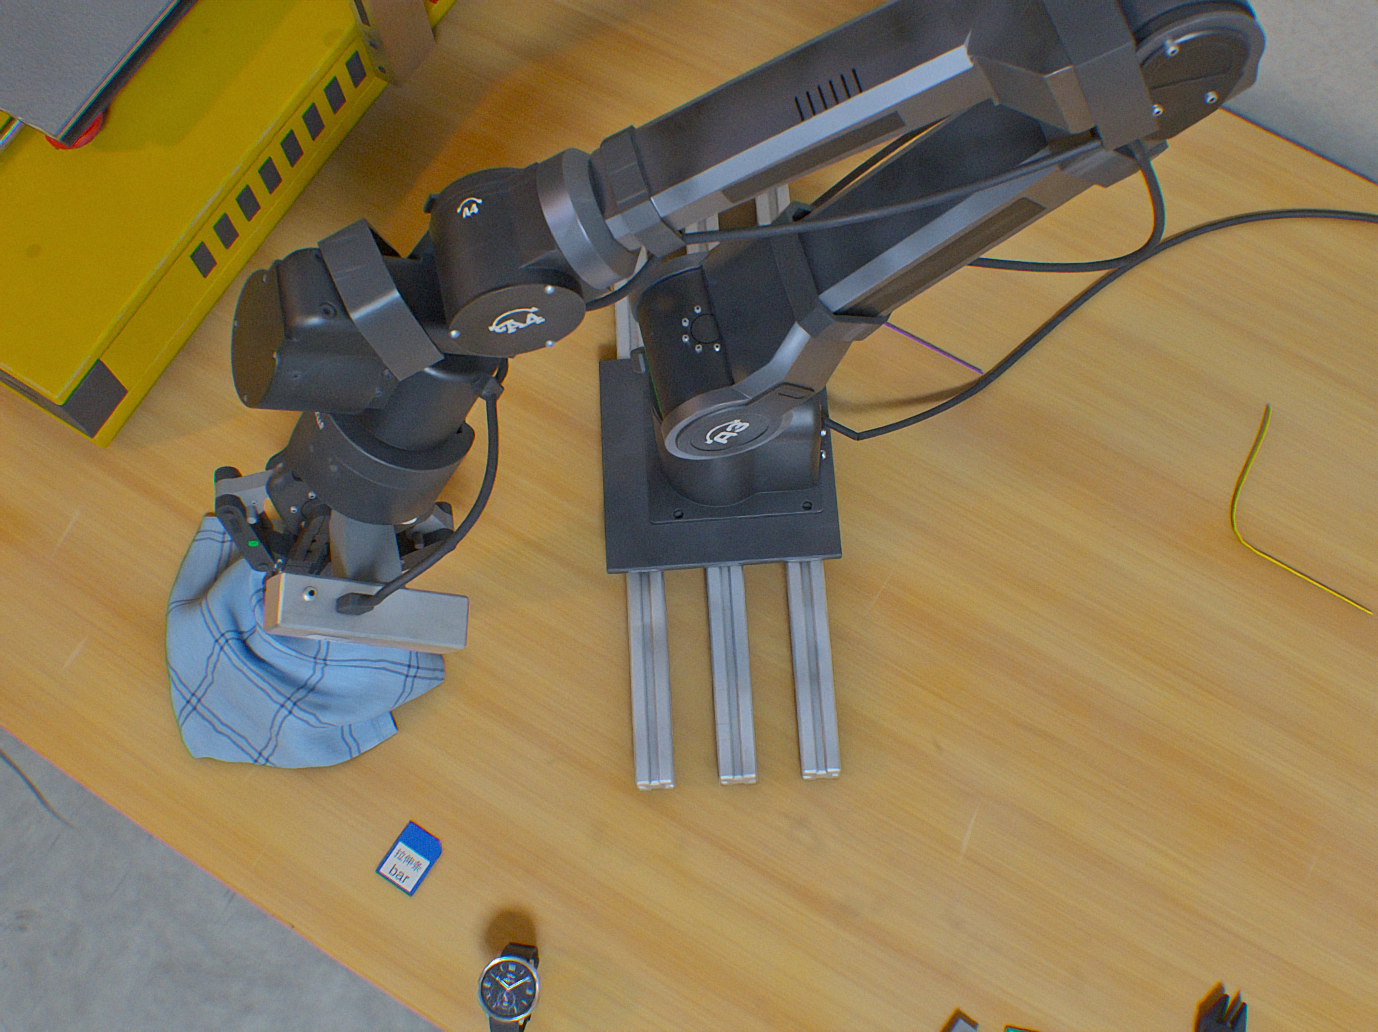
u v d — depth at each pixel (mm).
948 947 795
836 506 857
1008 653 850
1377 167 964
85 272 862
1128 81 534
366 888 818
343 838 828
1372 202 943
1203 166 956
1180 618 853
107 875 1600
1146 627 852
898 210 594
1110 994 782
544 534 886
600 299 671
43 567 891
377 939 808
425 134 987
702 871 814
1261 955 785
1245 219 936
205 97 902
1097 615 855
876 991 788
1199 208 945
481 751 842
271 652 820
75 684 865
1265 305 920
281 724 816
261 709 820
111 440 919
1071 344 915
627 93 992
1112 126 557
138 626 876
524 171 608
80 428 875
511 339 631
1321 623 848
